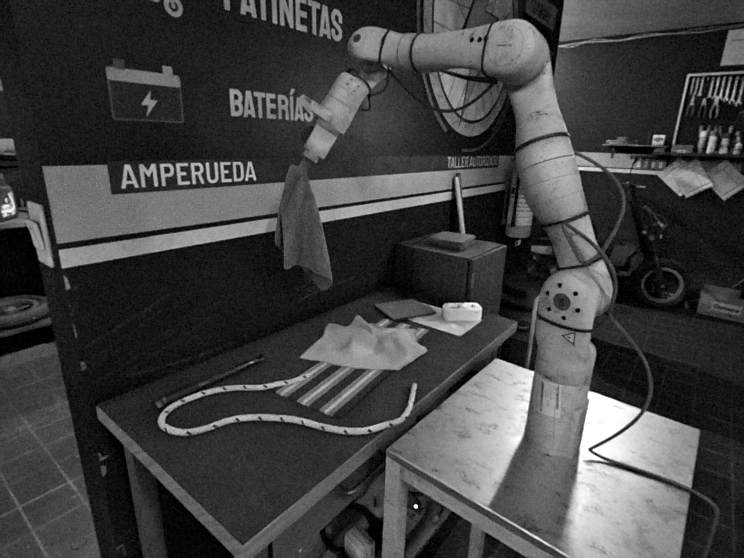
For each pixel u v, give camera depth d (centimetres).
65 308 81.3
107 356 86.6
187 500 66.0
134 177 83.7
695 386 261.2
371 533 133.9
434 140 166.7
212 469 70.1
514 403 90.3
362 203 140.0
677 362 289.7
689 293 412.1
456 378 103.5
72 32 71.7
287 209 94.6
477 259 142.5
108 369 87.2
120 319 87.1
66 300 79.8
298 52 108.3
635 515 63.6
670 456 76.0
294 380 94.0
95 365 85.1
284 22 103.4
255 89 100.8
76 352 83.0
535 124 71.4
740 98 357.7
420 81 151.7
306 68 111.3
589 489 68.2
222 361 103.8
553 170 68.2
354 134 130.5
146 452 73.6
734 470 193.3
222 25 91.6
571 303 67.2
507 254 255.3
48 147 72.3
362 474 85.7
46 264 80.4
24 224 257.6
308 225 98.7
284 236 94.4
